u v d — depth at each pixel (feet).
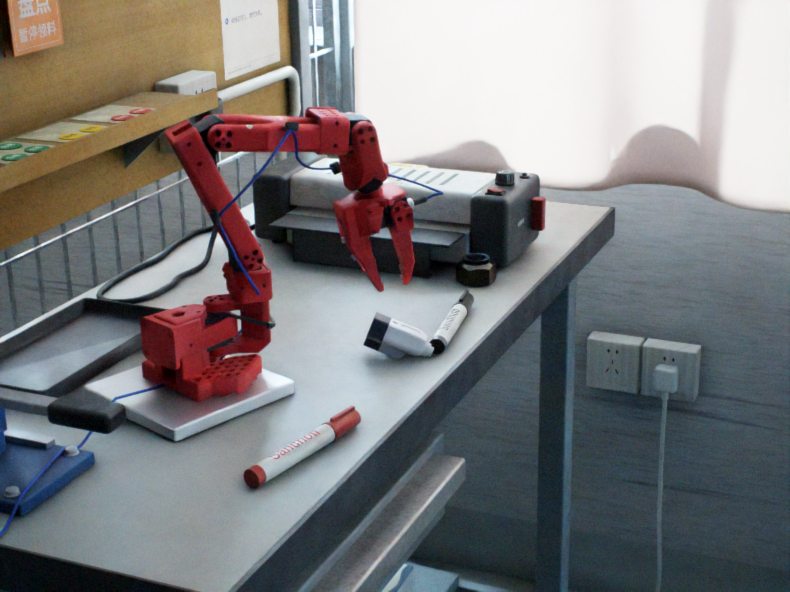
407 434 4.054
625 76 6.282
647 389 7.077
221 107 5.390
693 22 6.137
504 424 7.628
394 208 4.238
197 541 3.385
